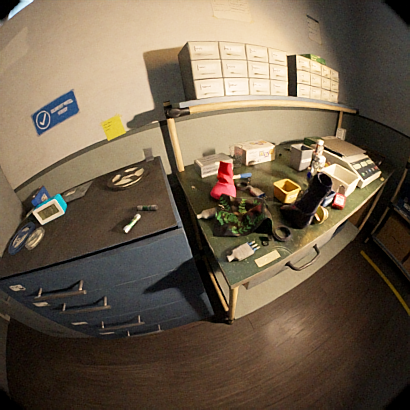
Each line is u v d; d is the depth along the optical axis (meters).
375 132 0.860
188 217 0.998
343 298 0.762
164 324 0.711
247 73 0.433
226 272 0.317
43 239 0.332
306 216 0.338
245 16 0.379
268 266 0.310
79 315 0.425
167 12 0.314
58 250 0.293
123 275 0.350
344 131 0.818
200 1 0.300
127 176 0.519
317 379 0.393
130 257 0.321
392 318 0.406
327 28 0.402
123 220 0.354
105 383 0.481
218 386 0.526
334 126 0.961
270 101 0.512
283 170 0.620
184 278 0.446
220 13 0.358
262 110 0.731
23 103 0.291
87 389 0.390
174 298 0.517
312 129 0.910
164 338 0.812
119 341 0.774
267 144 0.684
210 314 0.829
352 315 0.632
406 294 0.448
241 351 0.696
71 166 0.570
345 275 0.893
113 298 0.404
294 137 0.903
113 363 0.627
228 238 0.389
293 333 0.708
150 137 0.647
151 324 0.659
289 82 0.527
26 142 0.395
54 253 0.285
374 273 0.782
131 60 0.419
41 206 0.363
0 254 0.284
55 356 0.524
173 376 0.594
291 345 0.648
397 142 0.645
